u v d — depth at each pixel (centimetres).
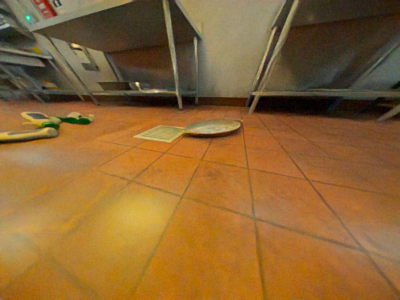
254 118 81.8
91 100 228.2
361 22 76.0
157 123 68.8
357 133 53.0
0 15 134.1
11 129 57.7
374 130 57.1
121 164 30.4
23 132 42.8
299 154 35.3
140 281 11.7
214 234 15.6
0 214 17.9
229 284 11.6
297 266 12.8
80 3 113.6
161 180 25.0
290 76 108.1
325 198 20.9
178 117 84.5
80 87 208.8
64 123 68.4
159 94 168.5
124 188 22.9
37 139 45.9
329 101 113.6
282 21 79.0
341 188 23.0
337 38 83.7
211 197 21.0
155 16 74.0
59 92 240.5
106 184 23.9
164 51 123.7
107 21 79.4
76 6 116.5
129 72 155.7
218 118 81.6
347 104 111.2
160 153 35.8
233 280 11.8
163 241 14.9
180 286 11.4
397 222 17.1
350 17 74.6
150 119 78.4
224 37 101.2
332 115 92.3
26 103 175.6
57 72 197.0
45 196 21.0
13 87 199.0
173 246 14.4
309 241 14.9
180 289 11.3
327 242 14.8
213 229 16.2
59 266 12.6
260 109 122.0
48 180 24.9
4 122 70.4
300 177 25.9
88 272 12.3
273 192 22.1
